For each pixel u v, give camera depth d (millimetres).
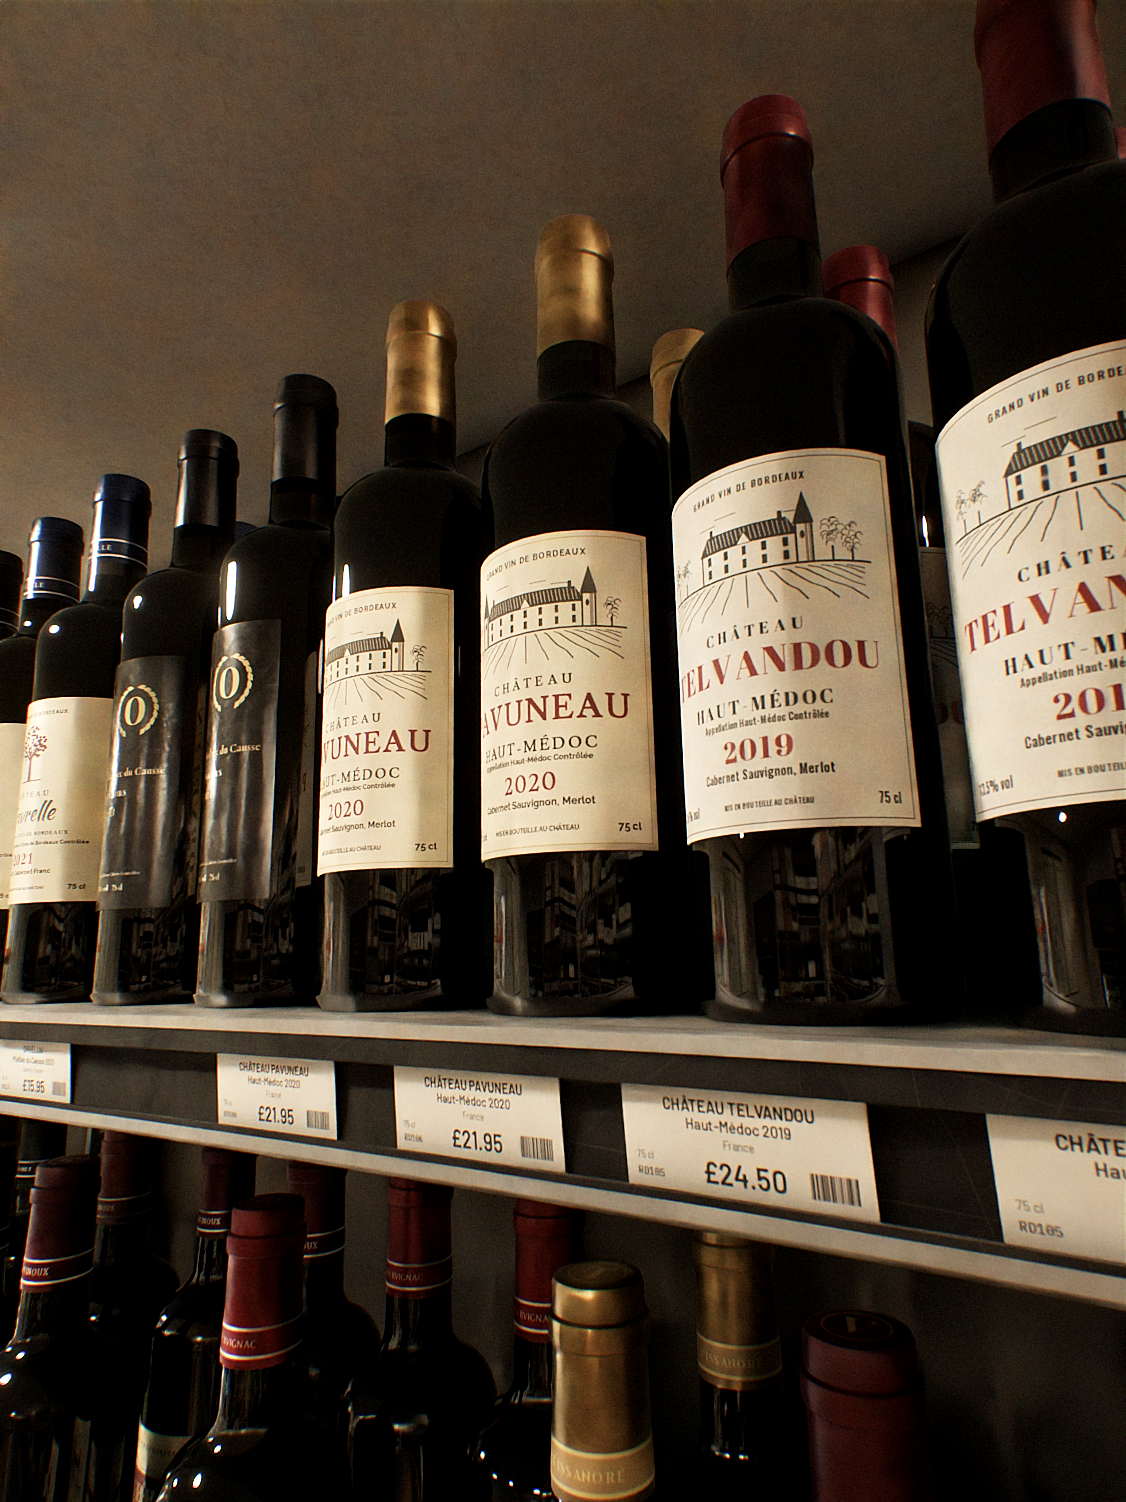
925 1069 193
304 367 770
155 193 596
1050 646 223
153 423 848
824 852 246
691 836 279
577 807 299
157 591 473
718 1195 221
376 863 343
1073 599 220
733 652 267
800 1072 208
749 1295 354
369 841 345
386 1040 284
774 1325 358
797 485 268
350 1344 484
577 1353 285
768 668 260
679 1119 228
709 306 708
